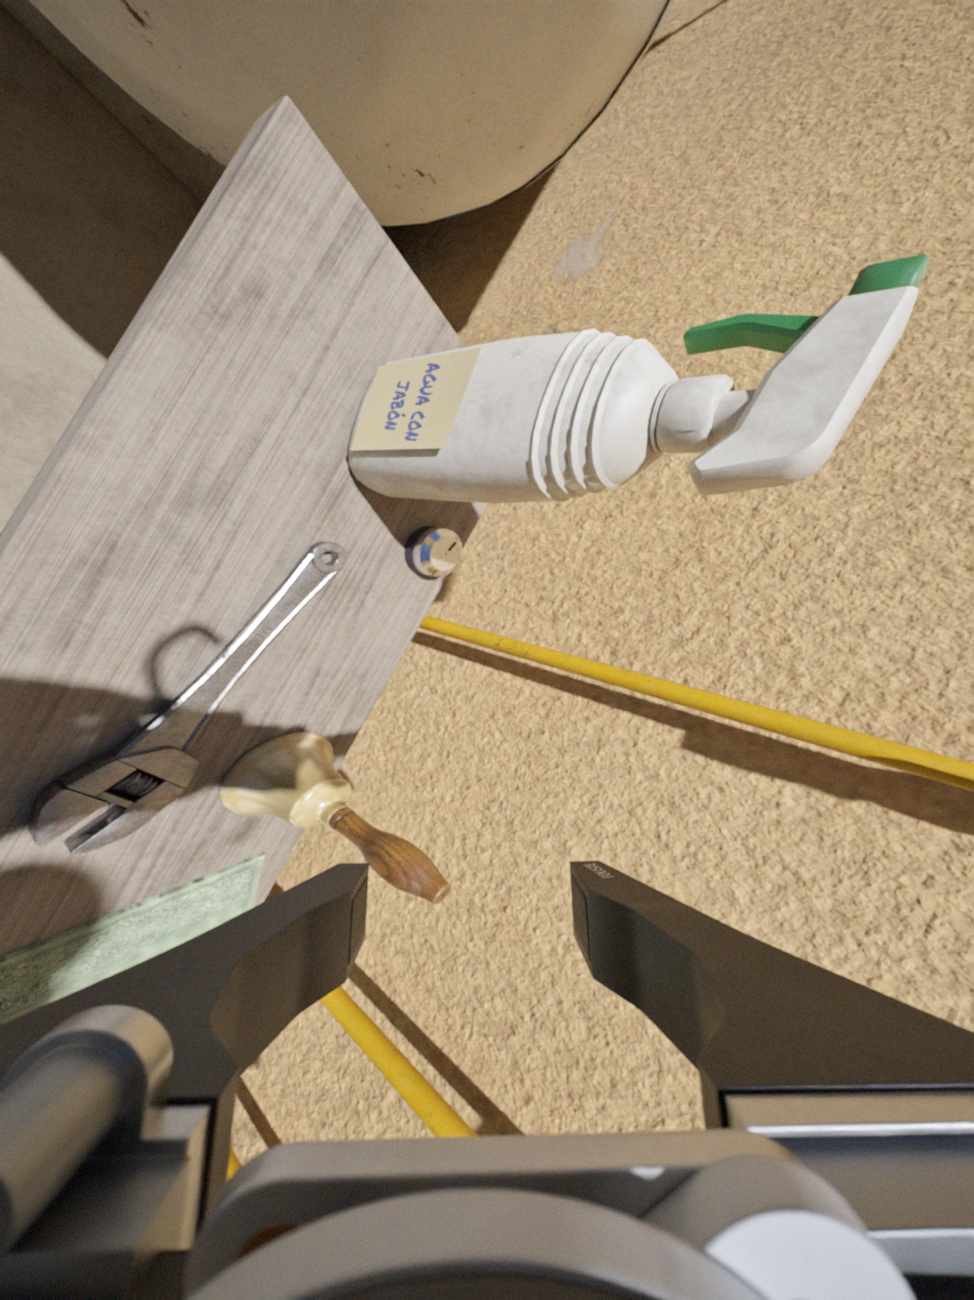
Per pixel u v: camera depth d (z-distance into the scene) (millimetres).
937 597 255
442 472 216
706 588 320
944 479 271
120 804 221
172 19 298
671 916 94
